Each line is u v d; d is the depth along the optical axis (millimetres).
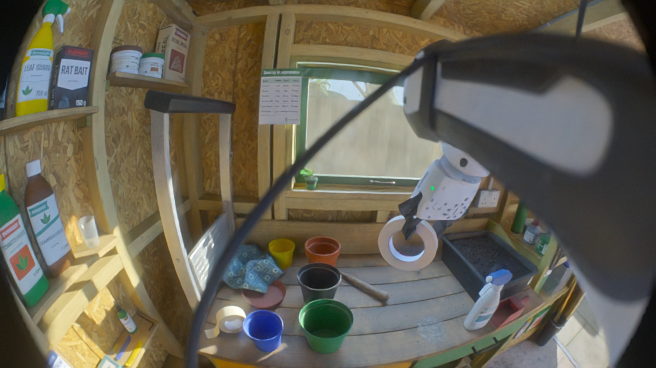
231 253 77
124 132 459
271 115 745
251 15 638
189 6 609
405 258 436
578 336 519
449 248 790
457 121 90
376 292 649
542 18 413
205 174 873
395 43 772
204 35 625
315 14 666
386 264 842
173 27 489
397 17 673
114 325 295
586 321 587
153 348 435
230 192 796
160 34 481
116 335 283
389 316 567
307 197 854
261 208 84
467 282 636
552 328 675
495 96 62
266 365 376
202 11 687
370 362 405
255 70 772
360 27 747
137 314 415
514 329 492
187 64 667
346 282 731
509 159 53
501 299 538
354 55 715
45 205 127
